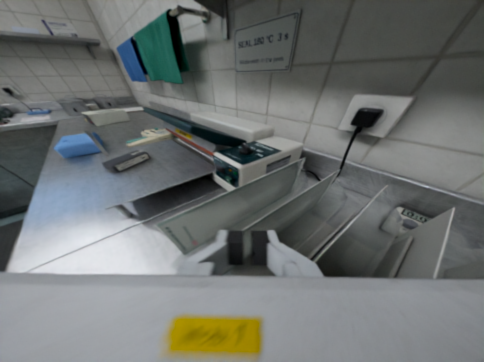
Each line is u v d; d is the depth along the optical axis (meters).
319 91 0.354
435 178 0.287
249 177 0.313
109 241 0.280
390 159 0.322
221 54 0.508
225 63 0.515
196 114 0.555
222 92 0.602
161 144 0.543
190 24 0.540
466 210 0.264
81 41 1.222
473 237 0.275
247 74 0.474
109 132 0.844
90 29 1.330
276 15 0.339
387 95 0.272
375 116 0.264
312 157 0.432
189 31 0.562
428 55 0.226
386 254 0.215
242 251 0.084
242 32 0.411
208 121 0.507
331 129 0.377
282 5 0.321
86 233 0.295
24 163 1.166
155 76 0.757
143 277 0.051
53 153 0.613
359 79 0.293
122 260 0.250
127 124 0.986
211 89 0.643
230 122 0.448
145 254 0.259
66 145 0.550
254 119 0.551
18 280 0.050
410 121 0.273
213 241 0.272
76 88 1.481
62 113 1.321
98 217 0.328
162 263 0.246
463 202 0.262
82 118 1.147
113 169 0.377
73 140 0.587
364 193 0.377
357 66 0.286
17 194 1.247
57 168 0.510
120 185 0.338
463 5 0.190
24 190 1.258
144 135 0.717
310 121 0.406
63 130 0.885
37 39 1.145
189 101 0.841
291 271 0.060
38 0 1.125
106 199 0.299
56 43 1.273
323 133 0.396
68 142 0.573
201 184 0.426
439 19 0.205
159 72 0.740
